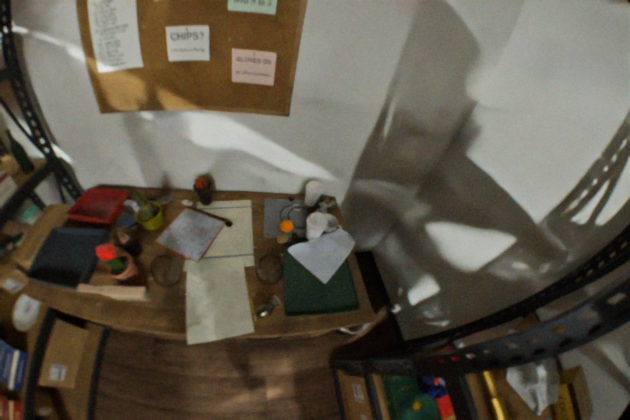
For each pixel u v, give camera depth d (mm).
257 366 953
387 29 485
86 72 372
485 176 700
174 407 635
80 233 509
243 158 805
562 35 222
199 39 420
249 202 877
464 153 813
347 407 776
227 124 677
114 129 567
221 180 874
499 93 578
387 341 1193
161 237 631
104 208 640
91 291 361
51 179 603
